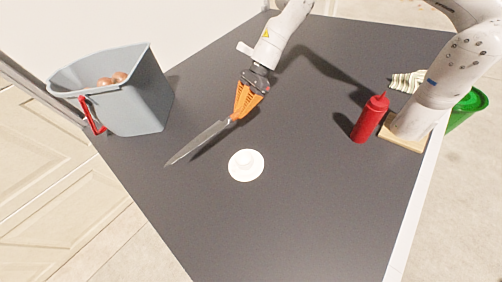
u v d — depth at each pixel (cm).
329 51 96.7
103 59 74.9
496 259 93.6
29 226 94.8
